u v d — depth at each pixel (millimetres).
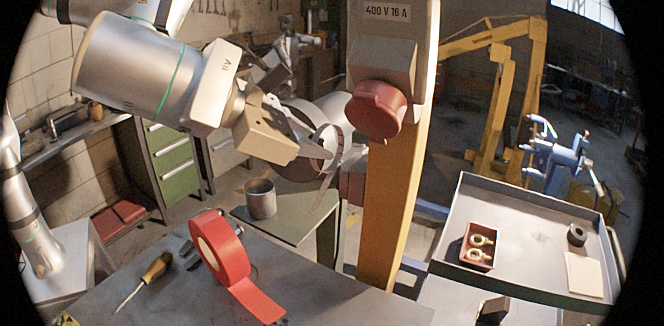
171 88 266
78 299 424
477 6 3676
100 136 1840
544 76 4578
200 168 2263
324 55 3115
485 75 4105
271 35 3319
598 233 623
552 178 1069
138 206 1852
